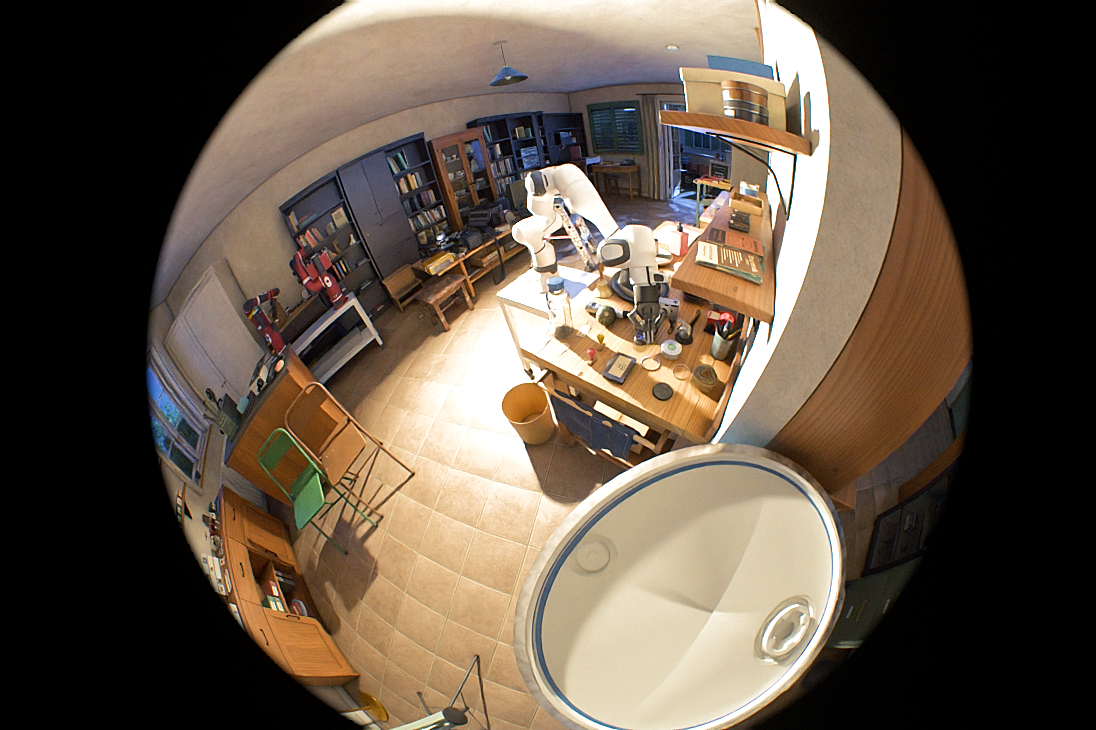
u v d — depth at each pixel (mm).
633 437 761
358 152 1885
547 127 3900
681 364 794
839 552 168
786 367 291
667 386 743
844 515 692
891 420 150
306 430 1192
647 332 779
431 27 463
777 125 195
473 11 428
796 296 228
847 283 160
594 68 2053
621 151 4256
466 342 2277
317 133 1077
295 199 1398
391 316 2921
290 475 1078
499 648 711
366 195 2129
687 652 177
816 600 136
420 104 2053
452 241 2888
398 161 2283
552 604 282
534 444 1520
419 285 3047
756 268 426
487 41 916
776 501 309
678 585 270
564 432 1389
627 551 329
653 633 220
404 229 2769
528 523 1214
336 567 938
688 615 227
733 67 260
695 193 4953
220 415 565
